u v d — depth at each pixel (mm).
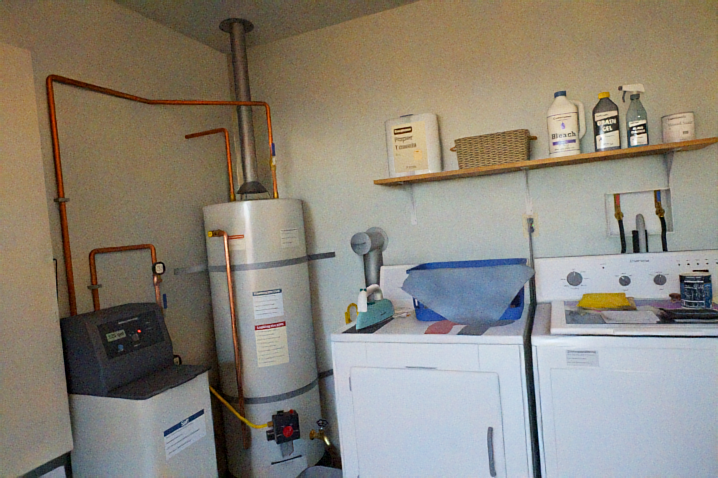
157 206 2251
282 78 2682
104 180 1994
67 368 1673
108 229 1996
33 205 1572
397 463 1652
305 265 2425
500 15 2208
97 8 2021
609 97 2056
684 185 1969
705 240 1953
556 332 1468
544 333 1502
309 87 2619
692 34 1926
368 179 2517
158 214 2253
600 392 1415
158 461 1574
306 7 2311
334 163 2589
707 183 1938
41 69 1777
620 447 1403
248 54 2760
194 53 2564
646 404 1370
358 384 1694
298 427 2204
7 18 1676
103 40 2037
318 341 2698
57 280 1778
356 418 1705
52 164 1791
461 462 1563
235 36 2402
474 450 1544
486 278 1693
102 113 2008
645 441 1377
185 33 2483
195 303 2440
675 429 1345
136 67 2192
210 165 2621
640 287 1842
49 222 1765
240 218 2215
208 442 1795
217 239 2261
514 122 2214
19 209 1529
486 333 1566
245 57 2426
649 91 1997
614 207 2041
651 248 2030
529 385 1604
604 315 1517
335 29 2537
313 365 2424
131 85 2159
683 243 1983
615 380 1397
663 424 1356
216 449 2509
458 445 1563
